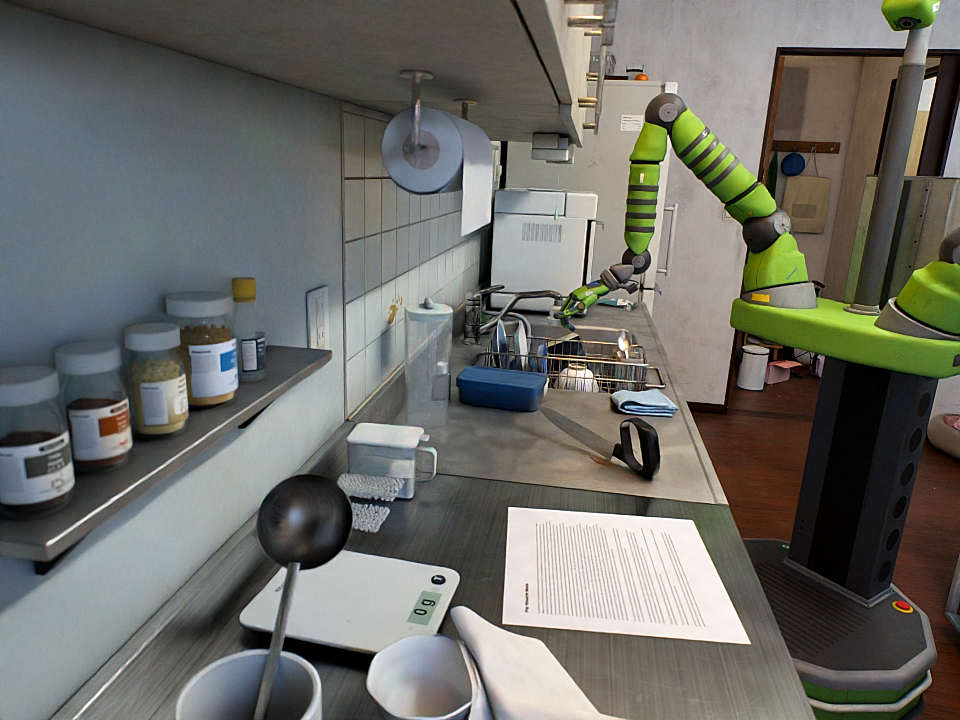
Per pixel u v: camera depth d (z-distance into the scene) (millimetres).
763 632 785
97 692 554
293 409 939
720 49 3539
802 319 1569
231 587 763
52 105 480
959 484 3209
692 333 3944
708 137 1677
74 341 519
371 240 1212
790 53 3562
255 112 766
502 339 1849
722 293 3858
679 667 723
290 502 576
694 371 4000
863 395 1758
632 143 2714
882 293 1692
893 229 1657
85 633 559
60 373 508
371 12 424
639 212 1746
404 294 1470
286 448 926
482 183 862
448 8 405
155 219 604
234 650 721
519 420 1419
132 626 620
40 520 421
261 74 755
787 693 693
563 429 1321
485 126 1507
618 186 2765
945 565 2515
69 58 491
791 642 1659
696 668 723
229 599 761
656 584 867
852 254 1746
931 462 3453
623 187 2763
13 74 446
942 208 1563
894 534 1798
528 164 2802
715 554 944
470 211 791
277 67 692
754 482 3139
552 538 966
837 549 1866
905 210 1628
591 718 583
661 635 771
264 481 867
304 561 556
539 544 949
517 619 789
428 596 795
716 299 3872
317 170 952
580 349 1897
